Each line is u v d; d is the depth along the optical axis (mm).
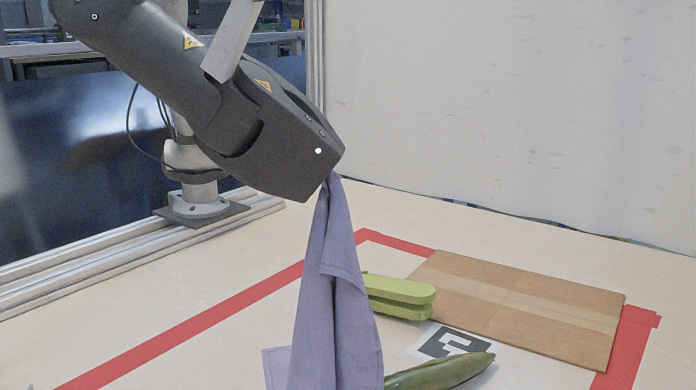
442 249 918
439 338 665
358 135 1271
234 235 976
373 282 717
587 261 872
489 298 751
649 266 853
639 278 814
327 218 491
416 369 548
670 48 838
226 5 13083
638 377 588
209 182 967
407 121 1170
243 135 451
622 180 936
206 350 641
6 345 644
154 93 451
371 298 718
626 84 887
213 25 13371
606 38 885
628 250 912
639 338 660
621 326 687
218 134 446
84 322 696
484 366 585
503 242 946
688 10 806
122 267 829
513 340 653
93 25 420
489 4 998
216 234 974
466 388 575
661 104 868
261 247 926
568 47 936
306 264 500
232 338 665
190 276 823
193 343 654
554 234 980
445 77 1096
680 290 776
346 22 1208
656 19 839
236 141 452
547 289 774
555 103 978
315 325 490
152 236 894
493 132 1061
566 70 949
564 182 1007
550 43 952
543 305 732
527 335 663
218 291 778
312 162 460
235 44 410
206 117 442
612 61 889
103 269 809
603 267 850
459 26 1051
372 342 512
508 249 918
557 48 948
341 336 502
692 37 811
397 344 654
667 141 875
